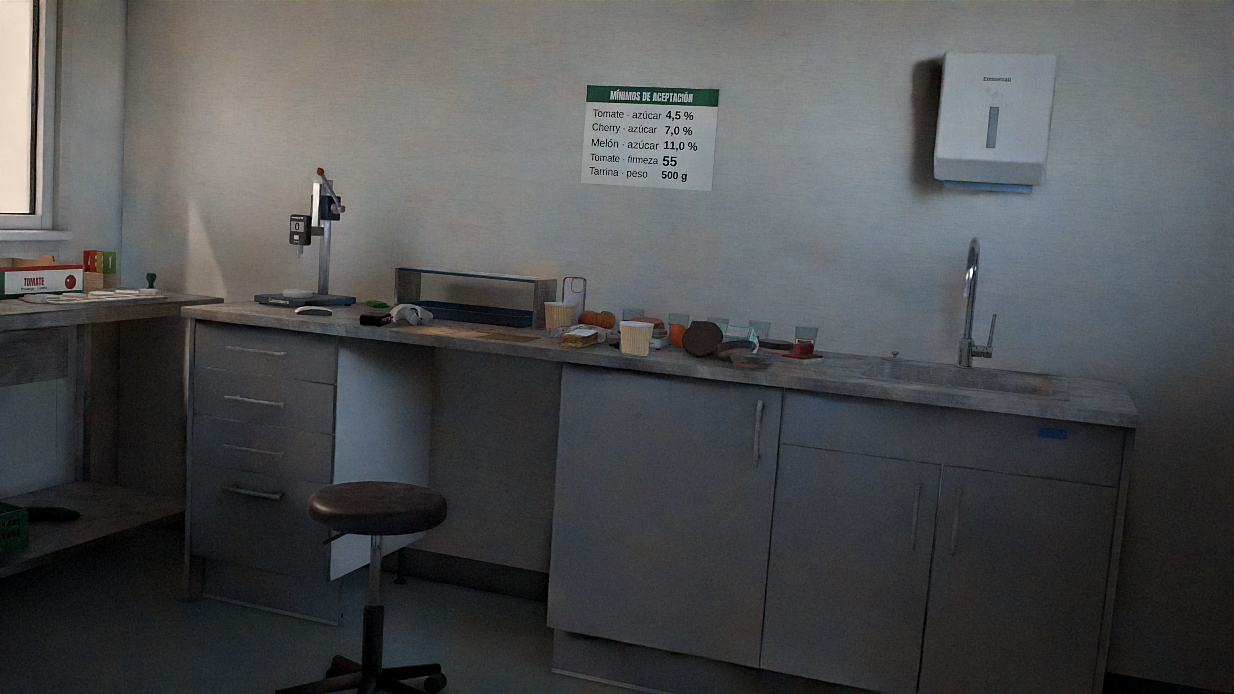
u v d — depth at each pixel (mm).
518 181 3721
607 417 3062
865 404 2832
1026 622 2748
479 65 3732
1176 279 3101
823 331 3435
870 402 2828
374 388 3544
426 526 2741
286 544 3443
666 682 3142
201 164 4129
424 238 3853
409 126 3835
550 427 3759
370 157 3895
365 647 2855
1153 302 3126
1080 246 3176
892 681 2869
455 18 3746
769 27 3409
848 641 2897
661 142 3546
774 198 3449
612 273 3642
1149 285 3125
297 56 3956
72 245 4058
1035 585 2734
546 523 3794
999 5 3191
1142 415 3160
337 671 3048
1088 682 2712
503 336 3243
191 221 4165
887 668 2870
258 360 3418
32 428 3974
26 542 3347
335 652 3281
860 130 3348
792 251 3445
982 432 2745
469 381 3843
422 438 3859
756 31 3423
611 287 3647
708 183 3508
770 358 2926
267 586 3559
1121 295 3151
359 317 3487
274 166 4026
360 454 3507
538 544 3811
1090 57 3124
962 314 3298
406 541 3828
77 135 4026
